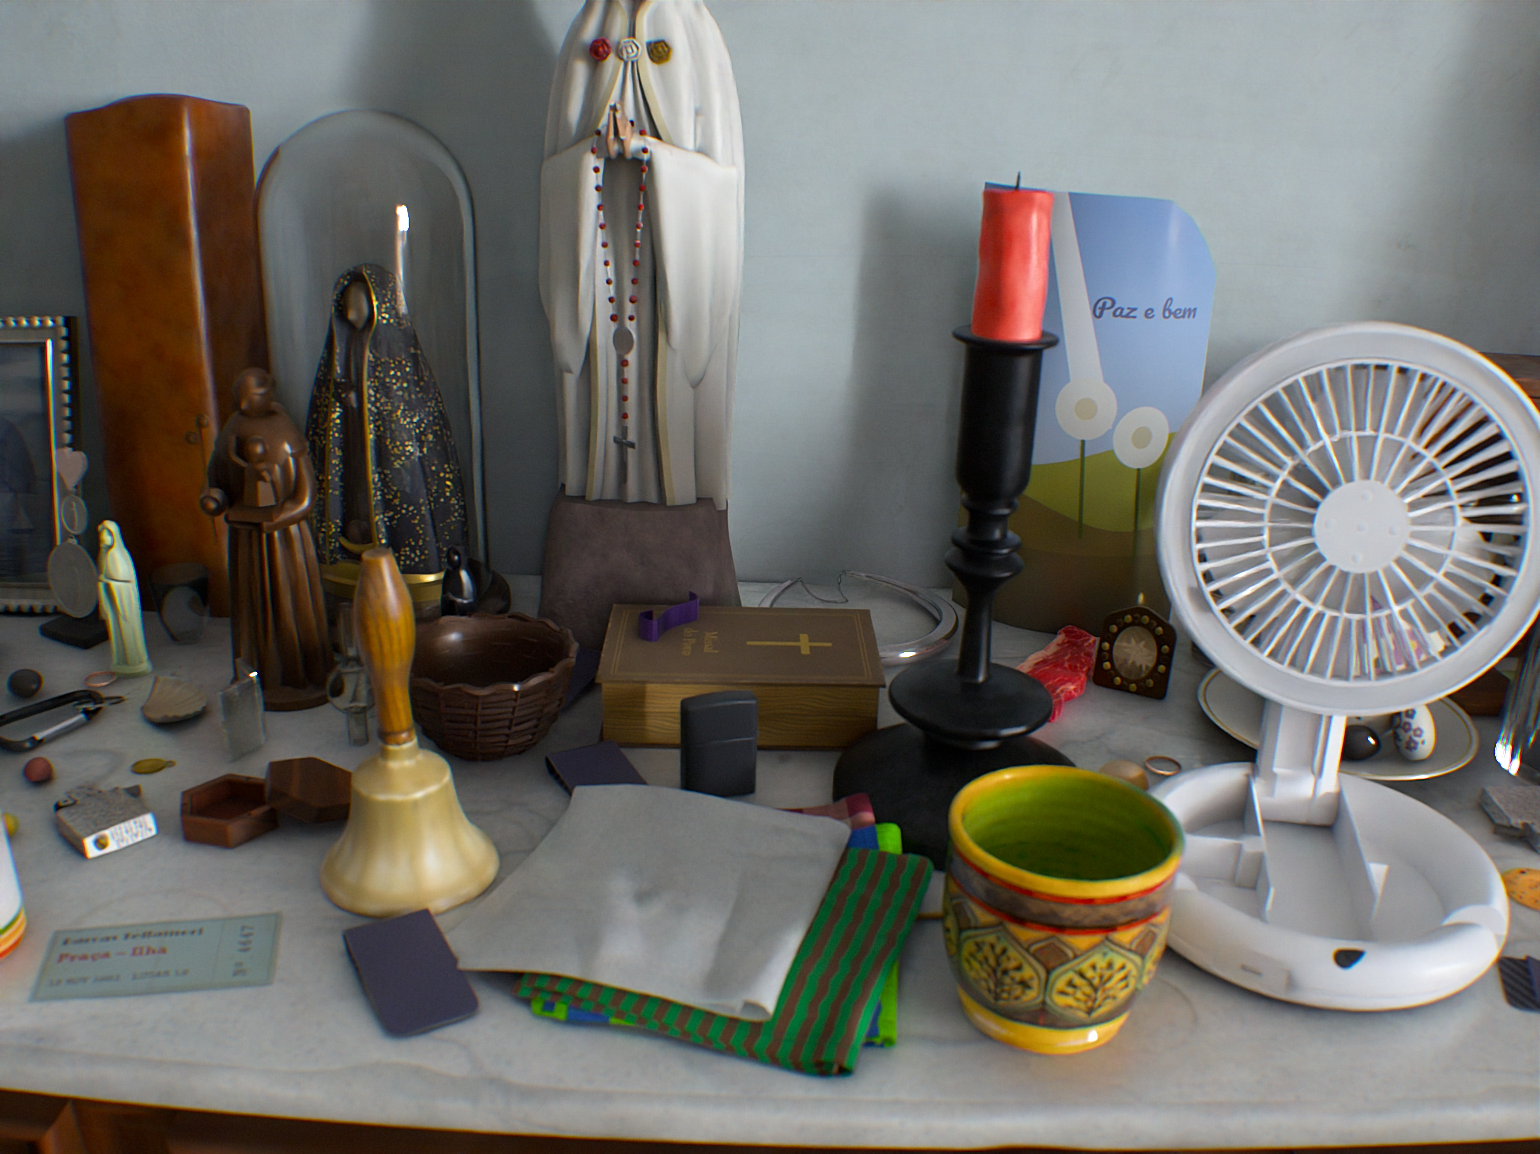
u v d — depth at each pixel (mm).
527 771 708
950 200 896
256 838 635
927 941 582
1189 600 608
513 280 916
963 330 602
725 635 780
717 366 817
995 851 561
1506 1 842
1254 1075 504
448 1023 519
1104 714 793
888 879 600
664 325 788
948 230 903
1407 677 594
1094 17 852
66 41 854
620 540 824
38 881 589
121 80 864
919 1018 533
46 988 519
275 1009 519
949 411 948
